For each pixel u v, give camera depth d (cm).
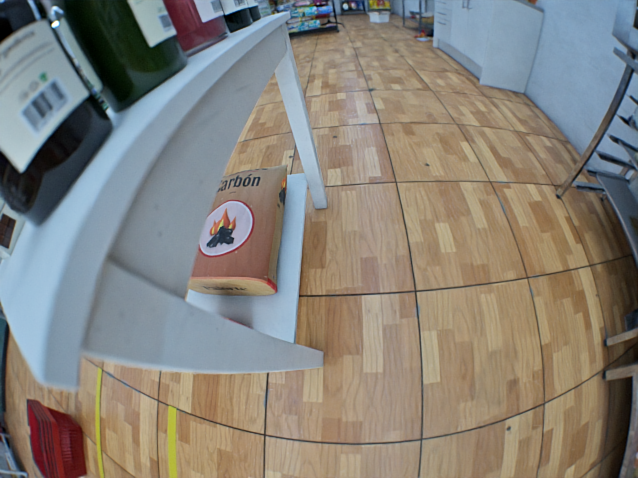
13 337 84.2
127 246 8.6
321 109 126.0
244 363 18.4
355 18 352.0
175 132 11.8
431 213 78.3
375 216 81.5
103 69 8.4
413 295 65.4
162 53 10.9
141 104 10.7
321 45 220.3
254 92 23.6
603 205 61.1
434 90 125.3
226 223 53.5
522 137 92.9
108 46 7.2
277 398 56.4
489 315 56.9
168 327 10.5
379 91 130.1
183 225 13.1
